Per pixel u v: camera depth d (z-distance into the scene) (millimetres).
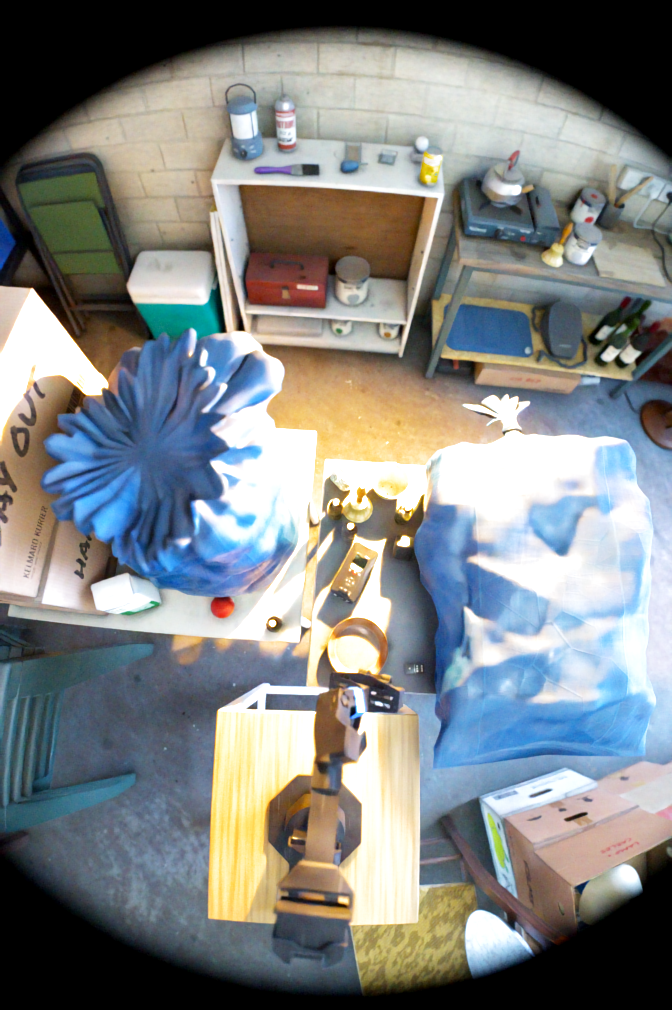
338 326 2045
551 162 1398
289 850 718
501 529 876
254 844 855
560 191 1506
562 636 816
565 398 2132
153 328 2022
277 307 1935
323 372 2126
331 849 530
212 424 636
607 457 935
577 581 843
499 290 2041
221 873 832
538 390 2134
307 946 451
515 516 881
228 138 1397
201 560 808
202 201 1675
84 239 1698
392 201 1627
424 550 946
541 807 1335
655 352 1790
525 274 1478
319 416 2048
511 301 2100
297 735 930
